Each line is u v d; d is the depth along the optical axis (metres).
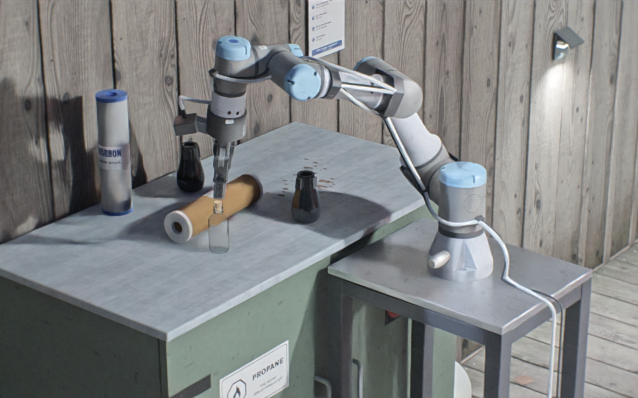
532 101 4.610
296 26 3.594
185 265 2.870
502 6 4.339
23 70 2.950
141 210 3.119
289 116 3.664
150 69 3.238
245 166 3.352
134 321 2.658
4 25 2.885
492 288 2.868
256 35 3.496
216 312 2.708
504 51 4.405
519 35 4.471
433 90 4.161
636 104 5.229
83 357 2.814
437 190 2.895
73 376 2.851
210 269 2.853
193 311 2.690
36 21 2.948
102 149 3.044
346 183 3.258
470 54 4.257
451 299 2.825
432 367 3.294
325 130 3.570
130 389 2.754
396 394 3.330
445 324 2.808
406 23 3.980
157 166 3.327
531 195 4.745
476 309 2.786
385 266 2.960
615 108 5.089
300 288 2.944
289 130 3.570
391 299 2.879
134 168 3.269
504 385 2.777
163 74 3.274
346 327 2.999
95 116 3.138
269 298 2.870
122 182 3.069
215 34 3.381
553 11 4.605
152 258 2.899
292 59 2.698
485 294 2.844
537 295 2.825
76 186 3.140
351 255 3.008
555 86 4.726
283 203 3.154
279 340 2.928
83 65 3.077
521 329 2.781
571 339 2.984
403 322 3.284
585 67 4.858
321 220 3.071
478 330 2.760
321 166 3.352
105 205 3.091
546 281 2.897
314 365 3.045
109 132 3.024
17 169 2.997
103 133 3.029
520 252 3.021
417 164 2.933
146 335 2.680
